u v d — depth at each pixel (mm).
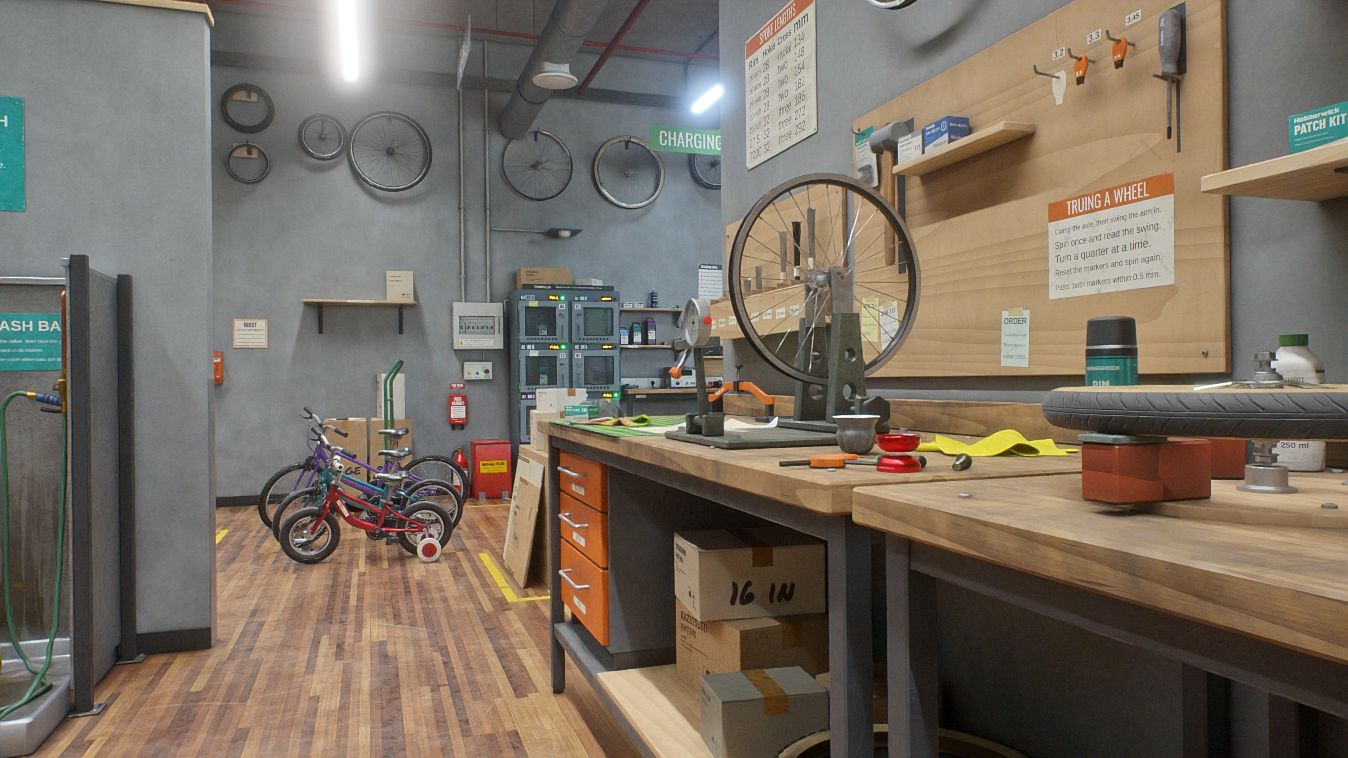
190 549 3282
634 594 2288
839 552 1060
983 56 1737
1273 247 1200
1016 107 1650
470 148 7798
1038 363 1603
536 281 7616
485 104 7805
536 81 6110
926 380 1954
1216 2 1259
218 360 7040
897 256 2027
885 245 1997
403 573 4557
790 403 2539
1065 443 1536
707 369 8500
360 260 7493
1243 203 1241
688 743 1801
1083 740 1532
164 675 2997
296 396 7323
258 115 7240
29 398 2865
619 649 2274
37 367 3110
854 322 1679
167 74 3265
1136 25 1391
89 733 2503
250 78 7222
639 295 8302
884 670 1906
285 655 3202
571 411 2642
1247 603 533
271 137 7271
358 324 7485
